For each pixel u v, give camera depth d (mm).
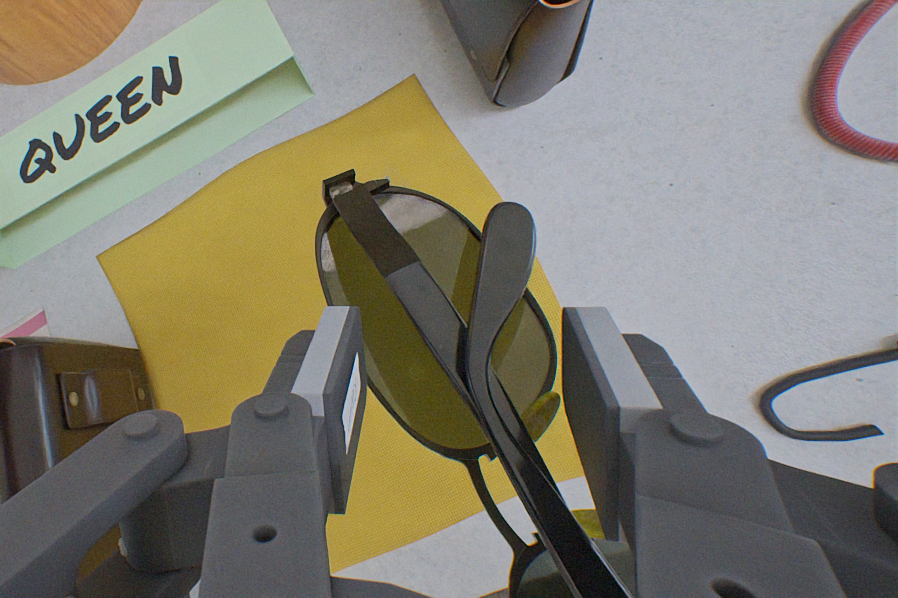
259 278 447
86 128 437
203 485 94
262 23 414
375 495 399
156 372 455
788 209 369
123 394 393
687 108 392
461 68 435
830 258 360
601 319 117
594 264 390
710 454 80
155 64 431
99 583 97
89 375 370
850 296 355
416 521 390
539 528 105
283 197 453
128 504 88
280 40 408
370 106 447
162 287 467
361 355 137
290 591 61
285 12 481
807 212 366
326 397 104
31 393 337
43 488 88
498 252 124
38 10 449
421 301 128
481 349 117
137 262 476
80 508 83
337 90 458
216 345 447
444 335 124
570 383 122
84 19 482
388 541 392
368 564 394
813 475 84
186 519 95
